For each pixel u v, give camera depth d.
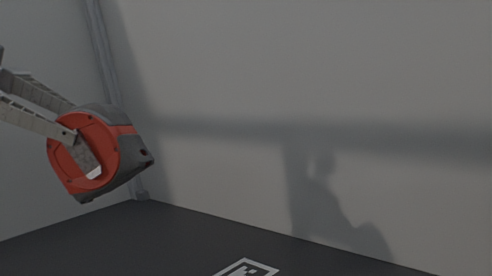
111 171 0.355
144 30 0.877
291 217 0.796
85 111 0.344
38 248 0.840
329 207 0.724
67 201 0.997
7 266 0.767
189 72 0.833
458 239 0.590
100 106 0.346
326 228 0.747
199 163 0.924
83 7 0.943
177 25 0.806
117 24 0.932
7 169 0.880
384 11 0.540
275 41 0.669
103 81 1.007
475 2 0.470
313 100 0.664
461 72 0.507
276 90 0.705
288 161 0.748
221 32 0.738
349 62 0.599
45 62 0.903
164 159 1.011
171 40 0.833
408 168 0.600
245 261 0.721
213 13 0.734
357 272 0.658
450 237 0.597
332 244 0.752
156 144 1.010
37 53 0.887
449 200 0.577
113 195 1.094
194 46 0.796
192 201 0.999
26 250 0.834
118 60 0.983
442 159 0.562
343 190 0.691
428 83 0.537
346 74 0.609
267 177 0.798
